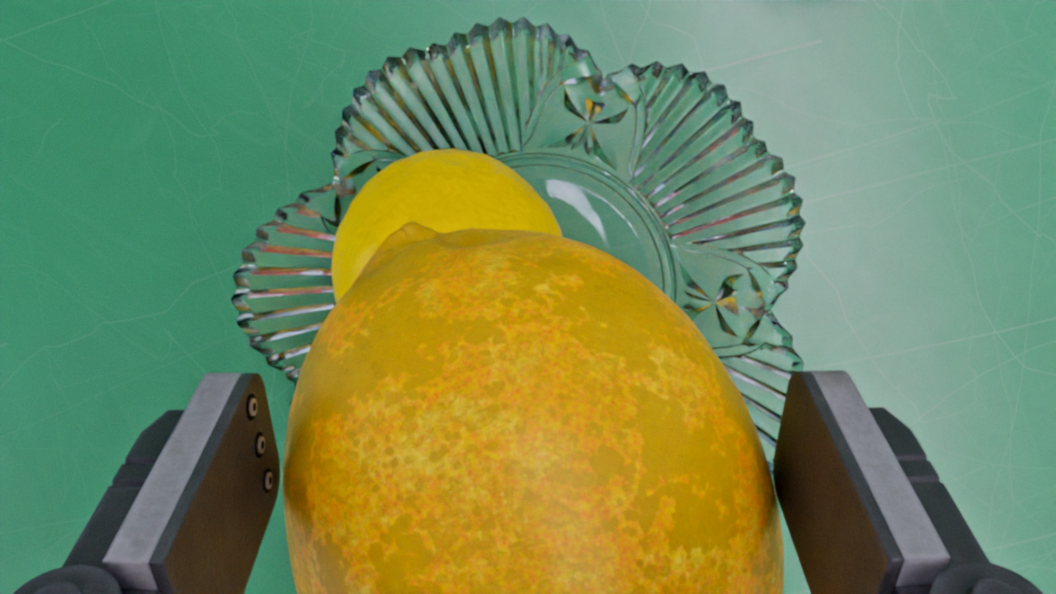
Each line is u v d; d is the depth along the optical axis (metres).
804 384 0.109
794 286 0.257
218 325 0.263
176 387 0.266
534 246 0.123
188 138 0.255
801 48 0.247
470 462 0.100
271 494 0.119
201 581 0.092
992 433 0.263
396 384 0.107
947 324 0.258
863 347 0.260
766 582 0.111
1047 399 0.261
